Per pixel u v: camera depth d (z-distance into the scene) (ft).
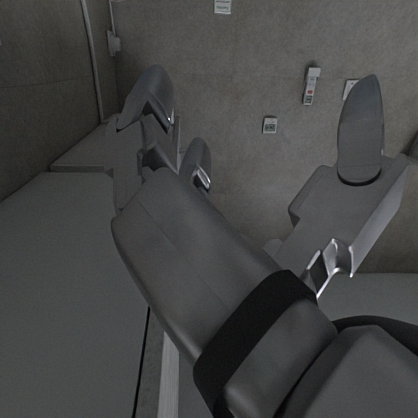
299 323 0.225
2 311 0.957
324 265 0.318
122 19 3.985
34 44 2.040
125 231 0.294
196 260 0.248
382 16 4.305
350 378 0.184
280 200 5.498
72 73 2.632
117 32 4.045
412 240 6.222
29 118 1.910
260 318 0.209
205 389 0.209
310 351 0.217
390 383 0.182
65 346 0.842
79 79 2.800
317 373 0.200
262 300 0.217
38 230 1.370
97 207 1.595
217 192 5.298
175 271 0.250
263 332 0.203
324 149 5.110
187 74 4.360
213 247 0.251
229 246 0.252
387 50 4.498
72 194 1.727
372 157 0.311
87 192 1.760
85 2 2.961
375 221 0.303
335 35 4.319
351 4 4.187
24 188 1.774
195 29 4.110
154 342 0.868
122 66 4.236
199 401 3.979
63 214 1.512
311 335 0.221
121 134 0.416
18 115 1.798
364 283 6.240
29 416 0.709
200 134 4.782
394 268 6.551
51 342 0.854
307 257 0.289
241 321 0.213
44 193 1.724
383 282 6.304
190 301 0.238
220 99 4.564
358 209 0.290
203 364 0.212
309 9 4.141
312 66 4.474
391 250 6.307
